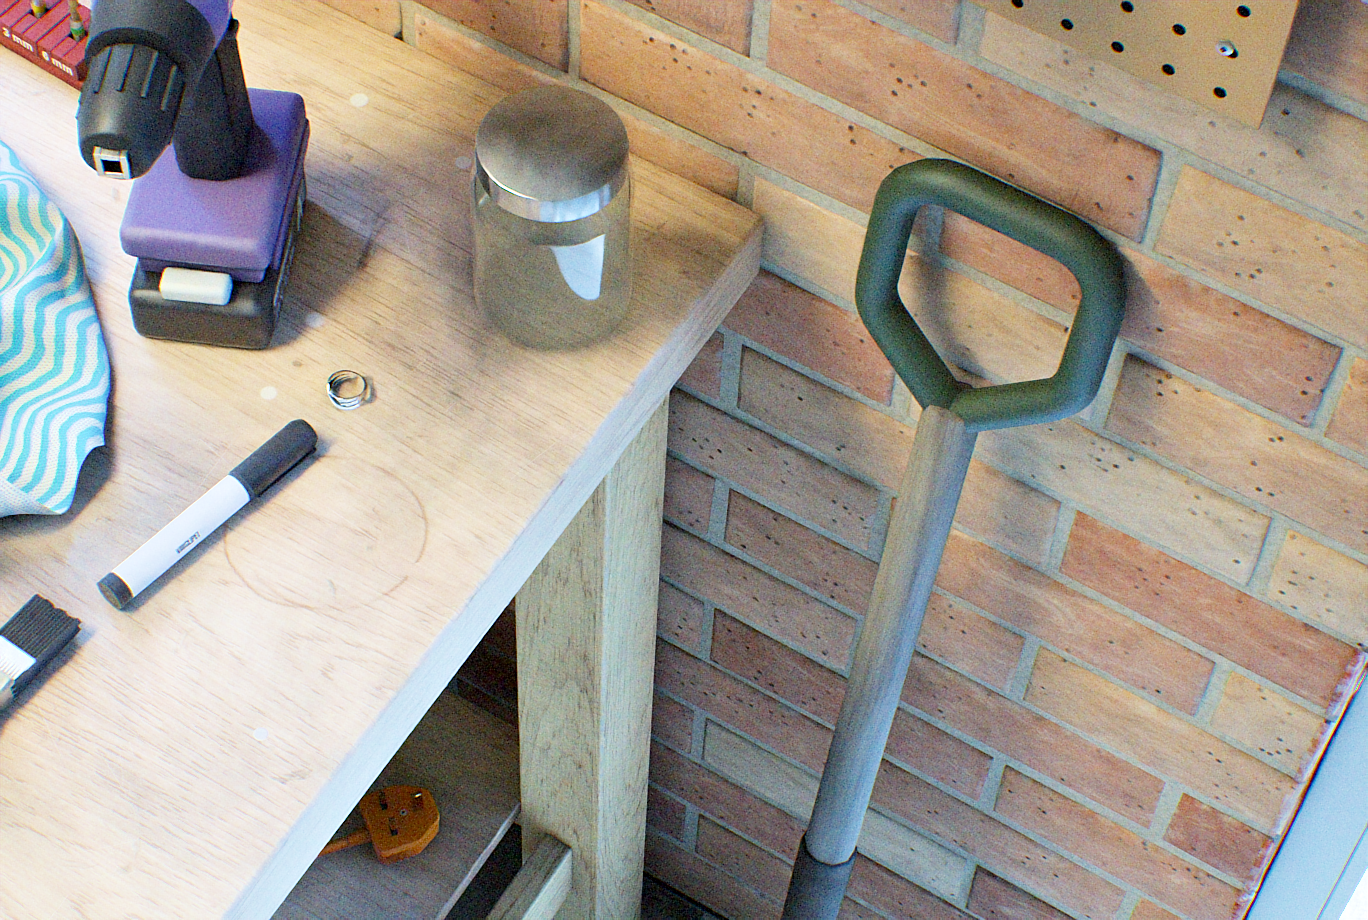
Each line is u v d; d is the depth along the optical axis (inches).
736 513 67.85
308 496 53.41
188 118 52.36
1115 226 52.33
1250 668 60.59
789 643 71.32
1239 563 57.95
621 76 57.41
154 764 49.88
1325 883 73.90
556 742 72.98
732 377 63.67
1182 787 65.92
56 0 59.75
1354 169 47.84
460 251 57.11
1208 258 51.55
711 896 85.39
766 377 62.70
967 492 61.59
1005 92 51.33
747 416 64.53
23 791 49.47
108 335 55.53
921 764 71.91
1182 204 50.87
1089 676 64.42
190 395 54.73
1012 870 73.47
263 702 50.70
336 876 76.06
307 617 51.80
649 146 58.71
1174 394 55.02
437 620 51.86
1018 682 66.54
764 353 62.23
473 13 58.64
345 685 50.97
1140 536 59.43
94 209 57.44
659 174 58.52
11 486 51.93
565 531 64.15
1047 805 69.80
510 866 87.08
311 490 53.49
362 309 56.13
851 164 55.46
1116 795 67.75
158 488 53.40
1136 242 52.44
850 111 54.39
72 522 52.87
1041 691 65.95
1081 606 62.39
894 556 59.79
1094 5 47.03
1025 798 70.15
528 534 53.42
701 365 63.77
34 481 53.00
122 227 53.54
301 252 56.95
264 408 54.60
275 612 51.84
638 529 65.26
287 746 50.18
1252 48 45.75
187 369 55.10
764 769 77.10
